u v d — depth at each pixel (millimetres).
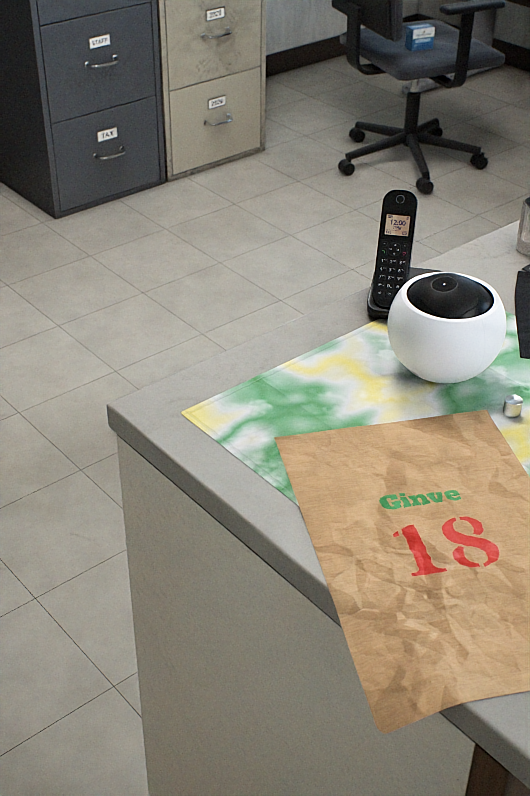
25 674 2173
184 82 3862
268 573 1199
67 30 3468
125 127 3786
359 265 3532
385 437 1313
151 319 3255
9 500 2593
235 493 1231
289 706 1284
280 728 1327
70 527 2518
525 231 1670
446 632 1064
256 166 4149
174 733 1624
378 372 1427
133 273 3478
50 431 2810
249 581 1243
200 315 3276
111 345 3139
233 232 3711
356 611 1087
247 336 3183
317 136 4388
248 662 1327
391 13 3595
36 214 3807
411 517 1198
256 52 4013
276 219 3793
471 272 1645
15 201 3888
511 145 4327
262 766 1414
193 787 1647
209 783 1588
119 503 2587
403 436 1315
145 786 1970
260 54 4030
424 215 3826
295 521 1194
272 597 1213
